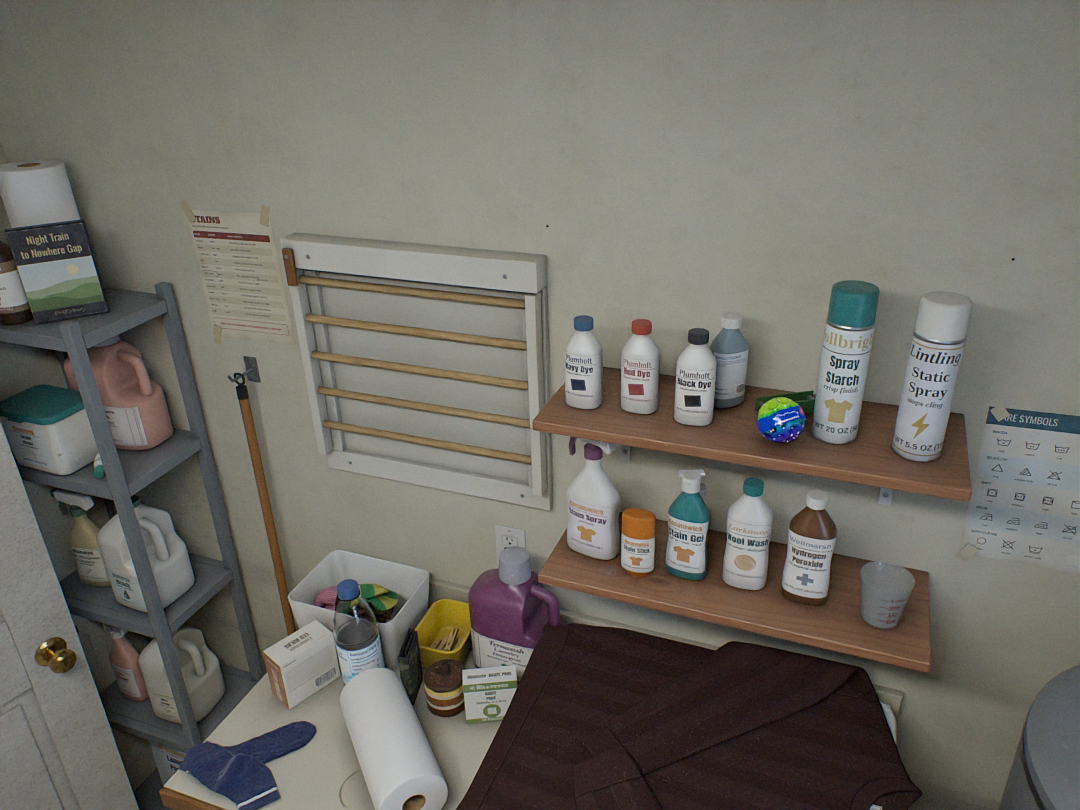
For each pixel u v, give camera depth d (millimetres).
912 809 1733
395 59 1437
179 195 1737
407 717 1557
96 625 2285
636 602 1450
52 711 1904
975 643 1516
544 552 1797
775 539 1574
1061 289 1219
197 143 1664
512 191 1463
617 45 1295
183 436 1985
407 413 1759
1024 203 1189
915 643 1330
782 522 1552
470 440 1729
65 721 1936
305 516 2025
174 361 1893
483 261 1484
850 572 1487
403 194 1544
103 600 2058
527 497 1722
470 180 1483
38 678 1857
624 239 1426
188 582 2071
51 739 1932
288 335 1793
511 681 1641
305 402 1862
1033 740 1191
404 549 1950
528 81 1369
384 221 1584
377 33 1428
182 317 1886
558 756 1458
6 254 1655
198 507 2159
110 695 2298
